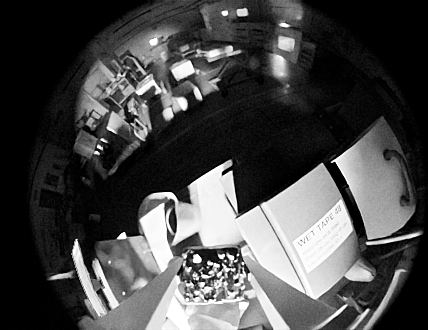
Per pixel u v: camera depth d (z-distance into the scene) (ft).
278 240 0.517
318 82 4.465
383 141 0.185
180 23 6.466
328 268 0.359
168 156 4.856
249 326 0.758
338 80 4.280
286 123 4.212
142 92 5.160
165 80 7.138
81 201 5.605
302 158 1.044
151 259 1.049
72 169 7.847
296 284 0.441
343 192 0.546
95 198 5.881
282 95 4.566
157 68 9.342
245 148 4.282
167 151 4.931
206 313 0.656
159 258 1.096
